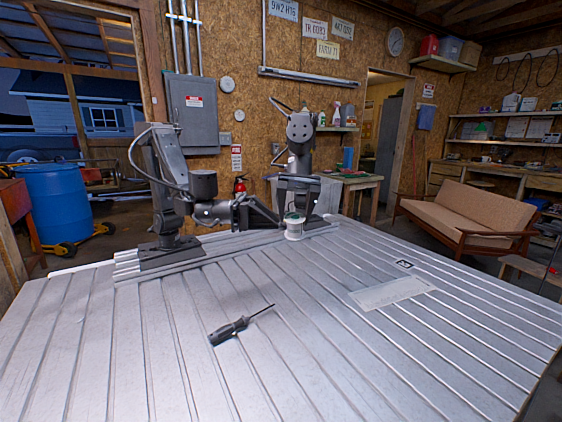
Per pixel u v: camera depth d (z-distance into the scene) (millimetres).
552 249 2933
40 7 2741
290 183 587
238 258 869
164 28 1777
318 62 2498
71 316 591
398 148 3684
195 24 1868
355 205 4532
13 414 390
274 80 2308
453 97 3915
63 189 2499
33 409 398
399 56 3062
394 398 424
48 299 647
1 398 413
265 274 798
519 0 2648
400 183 3797
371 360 494
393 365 484
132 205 4265
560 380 1366
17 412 393
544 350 526
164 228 750
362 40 2707
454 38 3048
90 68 4193
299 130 538
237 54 2079
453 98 3923
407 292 703
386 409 407
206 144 2022
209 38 1940
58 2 1491
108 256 2590
